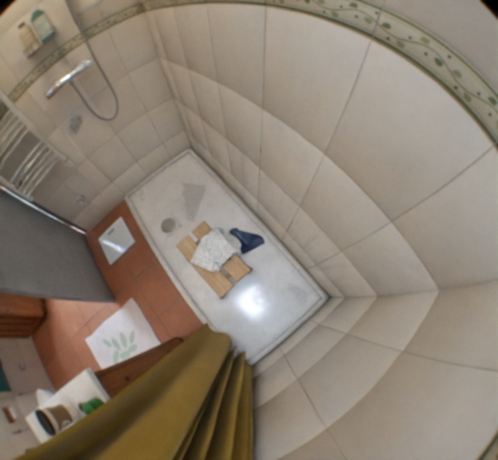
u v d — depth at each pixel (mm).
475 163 145
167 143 1349
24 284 481
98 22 315
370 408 244
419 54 114
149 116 1045
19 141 421
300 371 621
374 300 659
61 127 634
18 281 449
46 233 839
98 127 833
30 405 492
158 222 1358
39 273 622
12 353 676
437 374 178
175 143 1405
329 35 200
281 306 1176
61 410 240
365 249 572
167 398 300
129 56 609
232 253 998
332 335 701
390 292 570
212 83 607
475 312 185
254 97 508
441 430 80
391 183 341
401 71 162
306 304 1174
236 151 902
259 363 1025
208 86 644
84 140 820
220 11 280
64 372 997
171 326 1170
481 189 154
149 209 1393
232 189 1401
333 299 1093
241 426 382
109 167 1119
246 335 1128
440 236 287
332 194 550
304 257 1110
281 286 1212
